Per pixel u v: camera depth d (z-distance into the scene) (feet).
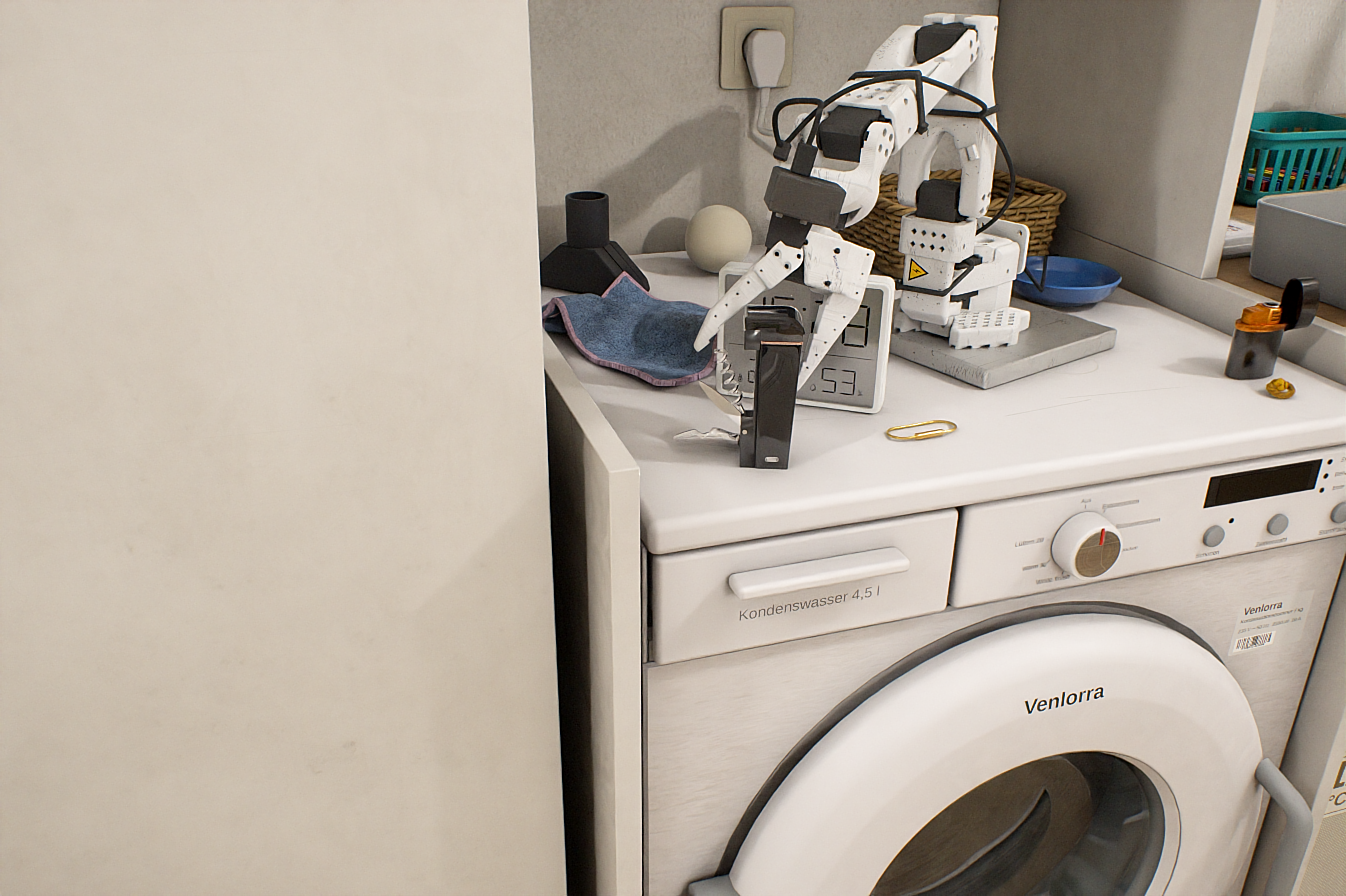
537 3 3.656
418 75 1.800
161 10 1.652
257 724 2.195
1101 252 3.805
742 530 2.302
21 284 1.743
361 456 2.035
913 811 2.652
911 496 2.406
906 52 2.623
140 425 1.888
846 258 2.352
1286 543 2.879
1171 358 3.102
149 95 1.692
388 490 2.079
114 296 1.792
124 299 1.799
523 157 1.906
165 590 2.022
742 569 2.356
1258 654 3.071
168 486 1.946
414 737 2.324
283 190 1.807
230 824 2.270
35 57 1.626
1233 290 3.299
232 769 2.218
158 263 1.793
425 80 1.806
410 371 1.998
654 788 2.572
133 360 1.842
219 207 1.787
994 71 4.242
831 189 2.153
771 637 2.457
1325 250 3.141
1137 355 3.121
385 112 1.807
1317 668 3.173
